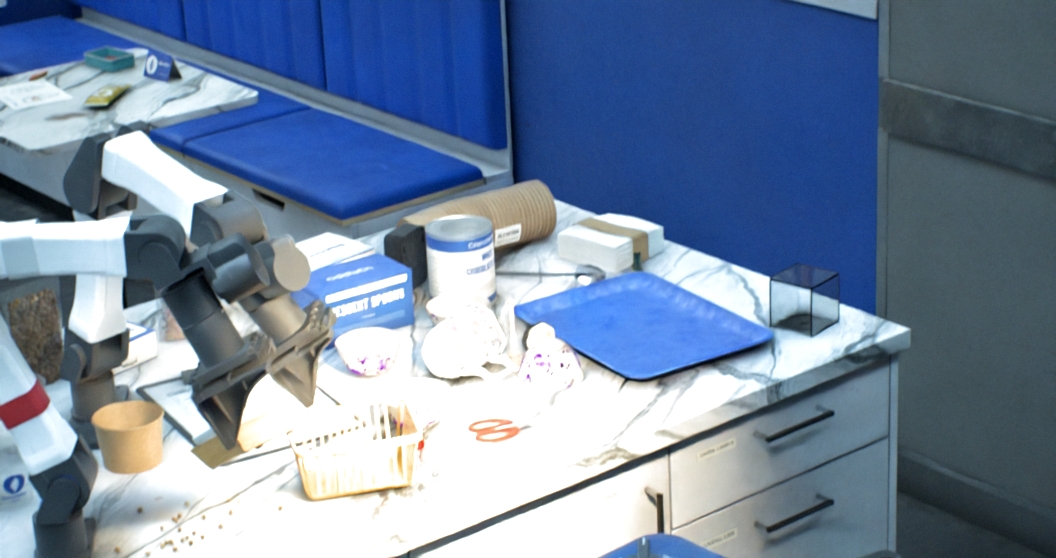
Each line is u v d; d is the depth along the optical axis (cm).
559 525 306.4
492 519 298.2
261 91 634.0
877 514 349.5
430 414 310.7
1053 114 430.4
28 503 298.3
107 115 523.3
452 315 330.5
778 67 487.1
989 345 459.3
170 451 311.3
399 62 586.5
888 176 469.5
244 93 535.0
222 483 301.2
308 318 289.5
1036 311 446.9
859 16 464.1
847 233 483.6
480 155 579.1
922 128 456.6
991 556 461.4
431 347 327.3
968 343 463.8
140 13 692.4
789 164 492.4
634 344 338.2
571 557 309.4
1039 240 441.4
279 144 586.2
